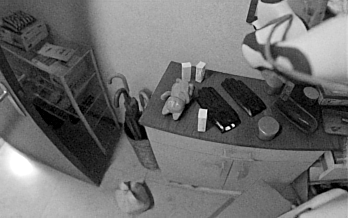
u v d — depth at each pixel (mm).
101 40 838
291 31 457
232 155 675
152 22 796
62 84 621
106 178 840
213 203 961
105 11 763
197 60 894
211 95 755
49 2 722
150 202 832
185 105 685
